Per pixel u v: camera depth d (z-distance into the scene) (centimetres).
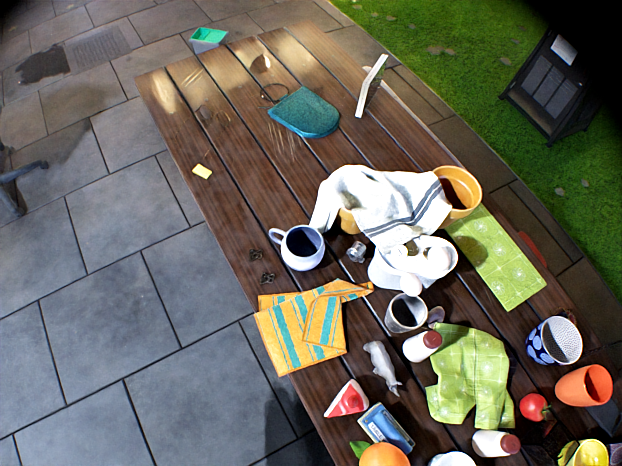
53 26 270.5
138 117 216.1
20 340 161.3
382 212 79.4
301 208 97.3
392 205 80.8
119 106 221.1
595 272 169.1
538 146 203.9
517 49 246.6
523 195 188.2
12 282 173.3
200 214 186.1
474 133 206.6
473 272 87.5
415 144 104.1
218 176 100.5
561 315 76.0
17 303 168.7
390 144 104.1
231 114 110.1
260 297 85.8
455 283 86.4
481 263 88.0
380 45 241.4
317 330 82.1
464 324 82.3
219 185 99.2
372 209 79.2
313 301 82.9
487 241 90.4
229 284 170.4
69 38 259.6
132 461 140.7
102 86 230.3
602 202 186.9
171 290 169.8
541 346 71.6
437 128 207.9
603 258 173.4
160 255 177.3
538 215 182.9
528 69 190.8
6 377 154.4
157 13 266.4
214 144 105.3
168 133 107.6
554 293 84.8
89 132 212.8
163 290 169.9
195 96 114.0
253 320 163.1
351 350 80.6
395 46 242.7
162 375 154.3
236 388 151.6
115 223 185.2
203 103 112.5
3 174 188.2
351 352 80.5
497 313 83.2
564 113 182.9
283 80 116.1
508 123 211.1
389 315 75.7
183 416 147.5
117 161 202.1
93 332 162.4
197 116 110.2
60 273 174.6
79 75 237.0
